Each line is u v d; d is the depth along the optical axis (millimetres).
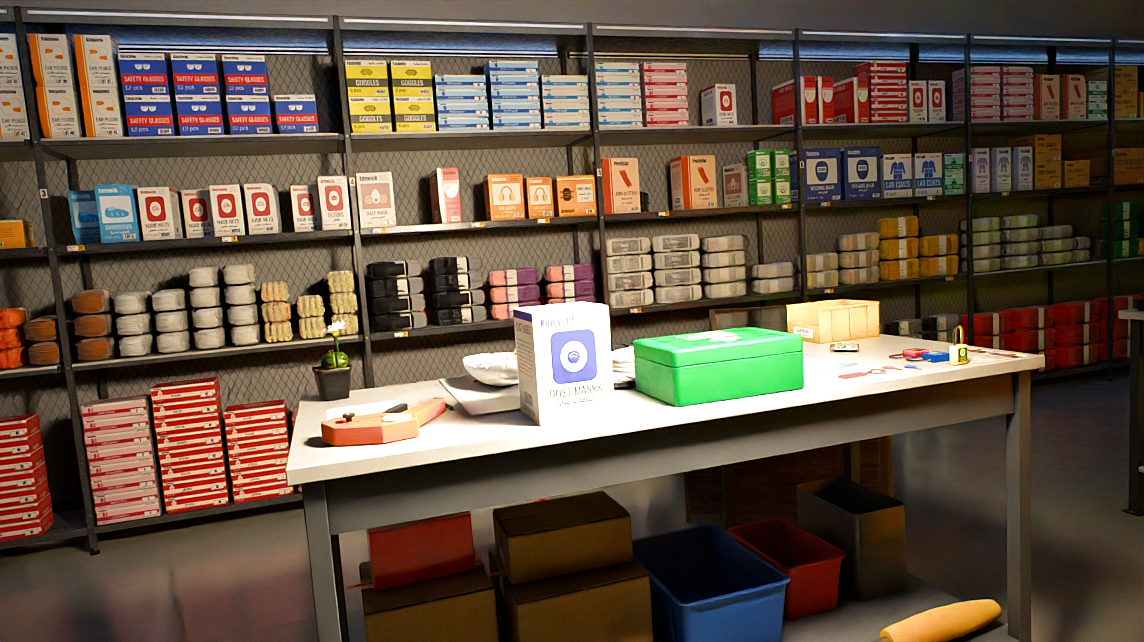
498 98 3496
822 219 4663
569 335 1309
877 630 1794
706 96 3951
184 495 3204
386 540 1614
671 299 3875
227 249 3594
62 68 2940
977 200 5047
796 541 2079
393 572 1624
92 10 2944
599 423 1308
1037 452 3572
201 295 3166
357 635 2284
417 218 3870
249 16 3121
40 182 2935
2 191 3264
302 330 3330
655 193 4287
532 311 1317
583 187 3664
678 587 2057
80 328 3039
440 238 3916
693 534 2070
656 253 3919
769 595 1718
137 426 3122
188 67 3074
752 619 1712
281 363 3713
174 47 3417
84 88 2971
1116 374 5111
